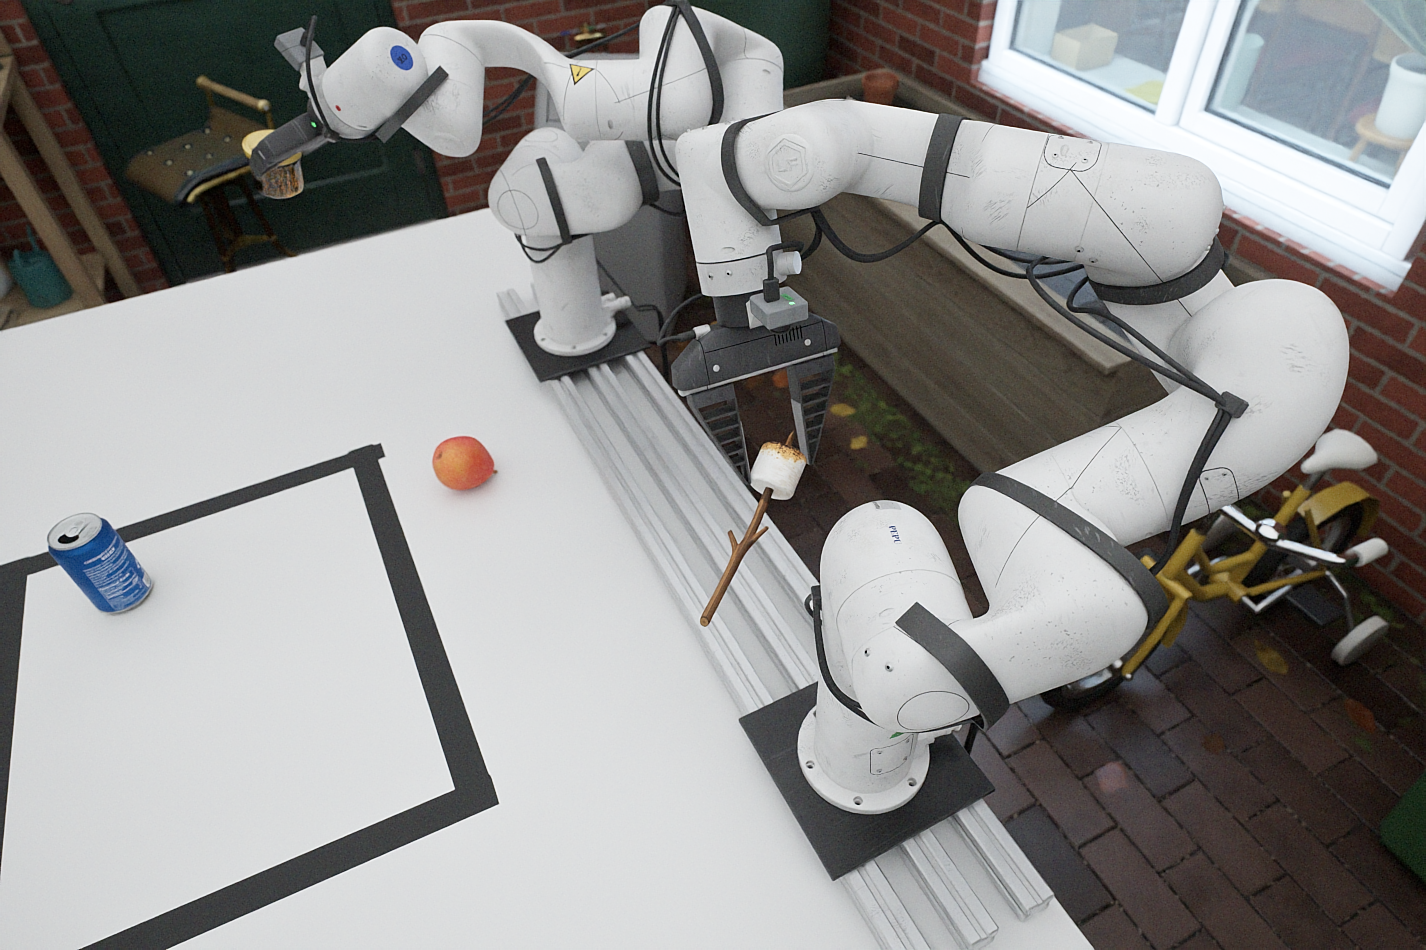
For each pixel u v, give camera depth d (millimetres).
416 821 865
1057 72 2509
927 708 587
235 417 1326
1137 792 1767
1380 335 1894
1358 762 1797
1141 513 597
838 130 659
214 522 1170
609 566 1091
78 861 849
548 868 828
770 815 858
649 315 2838
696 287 3161
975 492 643
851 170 690
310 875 831
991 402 2279
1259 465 568
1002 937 772
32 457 1277
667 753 908
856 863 786
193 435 1300
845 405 2657
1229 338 568
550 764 904
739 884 812
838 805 820
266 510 1182
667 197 2706
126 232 3056
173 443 1288
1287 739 1837
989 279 2067
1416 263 1783
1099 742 1847
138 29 2787
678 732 925
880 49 3121
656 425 1280
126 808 886
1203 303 686
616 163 1085
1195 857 1672
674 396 1278
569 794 880
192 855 849
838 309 2852
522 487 1197
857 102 739
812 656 987
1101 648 563
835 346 808
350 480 1219
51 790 903
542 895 811
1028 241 643
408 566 1102
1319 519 1835
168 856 849
